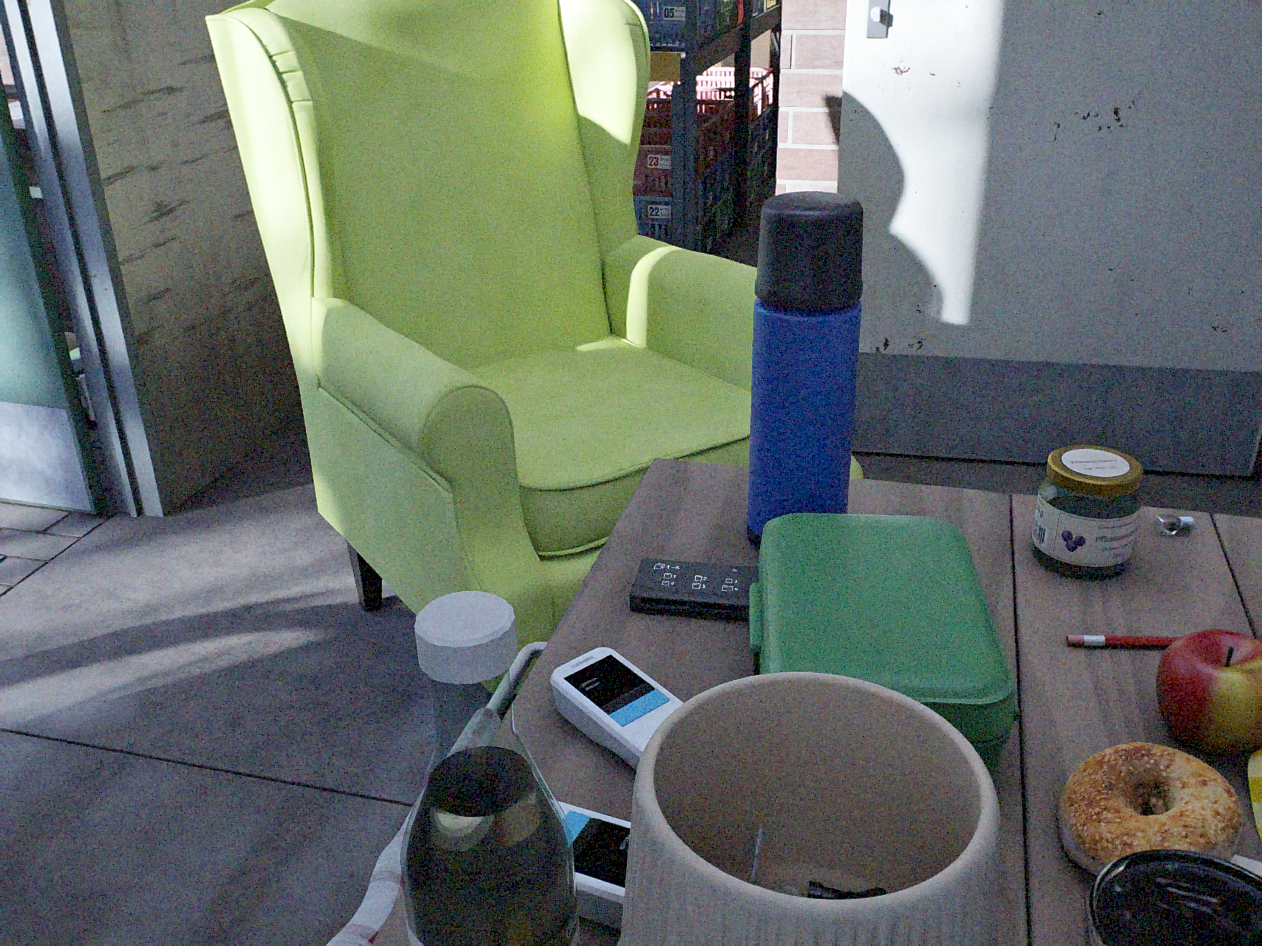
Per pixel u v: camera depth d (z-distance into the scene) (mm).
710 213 4203
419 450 1542
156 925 1523
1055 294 2495
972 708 614
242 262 2728
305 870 1605
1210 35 2226
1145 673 746
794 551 746
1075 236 2435
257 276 2793
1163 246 2410
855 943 390
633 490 1669
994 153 2395
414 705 1930
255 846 1648
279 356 2921
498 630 377
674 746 482
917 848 512
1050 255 2462
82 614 2200
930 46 2331
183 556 2389
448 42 2032
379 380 1635
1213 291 2429
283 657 2061
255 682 1996
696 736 494
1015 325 2541
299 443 2879
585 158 2201
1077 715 709
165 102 2408
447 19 2027
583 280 2226
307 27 1912
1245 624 793
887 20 2325
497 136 2097
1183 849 563
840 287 788
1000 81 2334
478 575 1594
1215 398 2524
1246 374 2489
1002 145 2385
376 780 1767
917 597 694
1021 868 600
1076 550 838
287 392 2974
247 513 2553
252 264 2768
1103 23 2253
